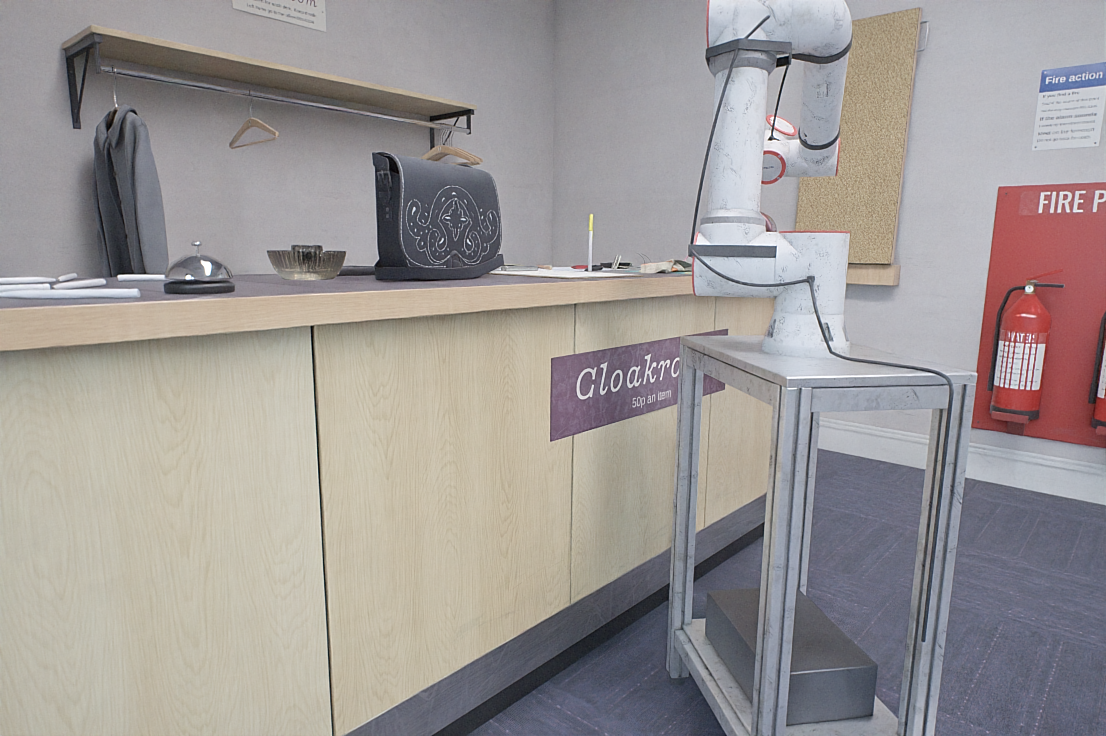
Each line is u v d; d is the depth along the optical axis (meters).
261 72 2.721
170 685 0.892
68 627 0.797
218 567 0.920
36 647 0.776
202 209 2.840
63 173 2.476
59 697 0.799
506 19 3.918
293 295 0.904
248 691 0.974
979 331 2.926
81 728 0.821
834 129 1.409
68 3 2.425
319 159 3.190
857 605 1.920
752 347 1.298
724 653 1.387
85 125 2.507
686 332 1.735
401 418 1.112
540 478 1.387
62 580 0.787
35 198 2.425
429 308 1.071
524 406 1.325
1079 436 2.732
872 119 3.025
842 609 1.898
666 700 1.509
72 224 2.515
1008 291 2.742
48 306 0.713
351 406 1.040
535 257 4.338
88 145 2.521
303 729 1.049
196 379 0.868
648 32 3.785
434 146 3.650
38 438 0.753
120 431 0.812
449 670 1.264
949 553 1.099
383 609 1.134
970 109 2.847
